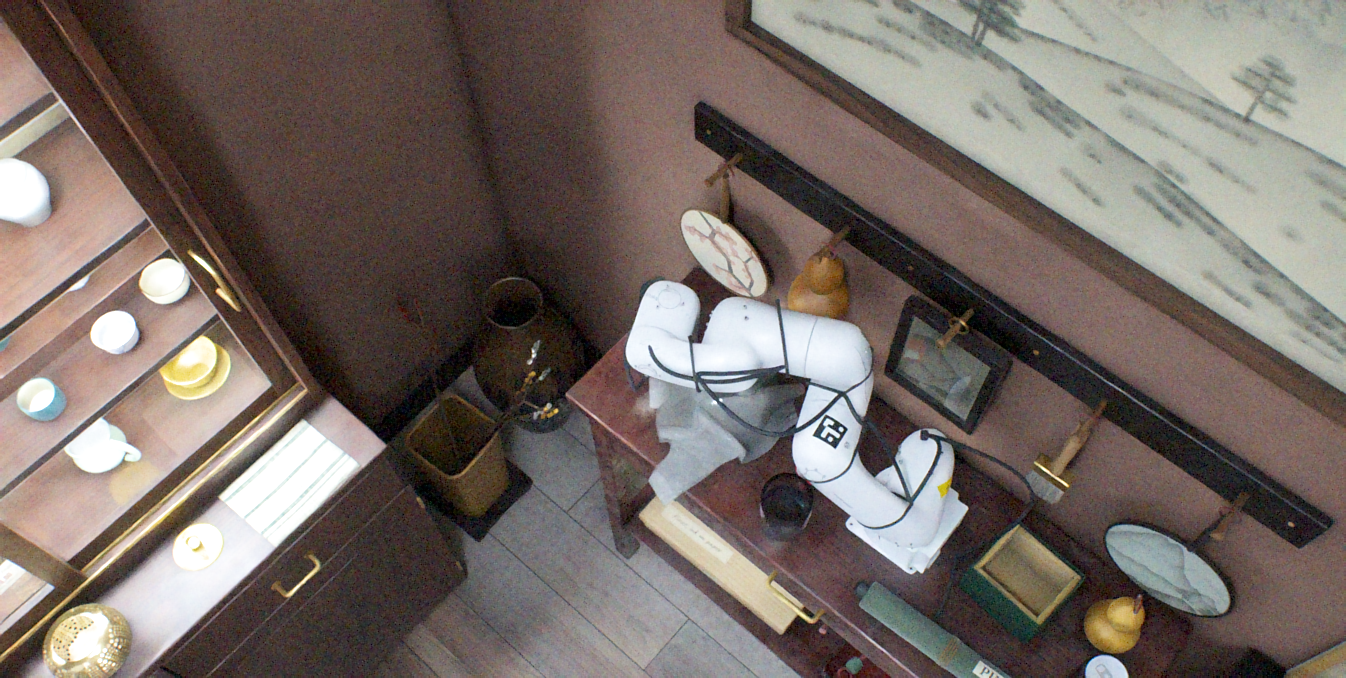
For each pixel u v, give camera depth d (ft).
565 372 8.241
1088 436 5.183
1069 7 3.532
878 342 5.911
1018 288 4.768
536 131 7.006
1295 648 5.234
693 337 4.916
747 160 5.428
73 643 5.706
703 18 4.964
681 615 8.422
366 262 7.513
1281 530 4.596
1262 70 3.223
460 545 8.700
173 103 5.528
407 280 8.014
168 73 5.401
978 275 4.898
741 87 5.135
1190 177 3.674
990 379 5.074
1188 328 4.100
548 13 5.873
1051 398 5.174
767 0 4.528
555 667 8.258
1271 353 3.948
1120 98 3.645
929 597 5.791
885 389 6.225
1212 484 4.698
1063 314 4.682
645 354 4.701
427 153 7.324
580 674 8.232
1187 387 4.466
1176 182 3.729
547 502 8.854
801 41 4.562
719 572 7.573
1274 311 3.830
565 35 5.912
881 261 5.240
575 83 6.210
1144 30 3.401
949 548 5.911
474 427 8.380
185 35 5.348
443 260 8.220
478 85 7.121
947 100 4.210
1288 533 4.579
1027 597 5.760
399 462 9.029
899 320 5.257
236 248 6.475
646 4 5.193
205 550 5.900
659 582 8.542
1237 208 3.631
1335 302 3.625
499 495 8.681
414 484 8.939
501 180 7.996
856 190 5.081
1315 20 3.011
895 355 5.513
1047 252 4.476
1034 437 5.510
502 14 6.231
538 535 8.729
